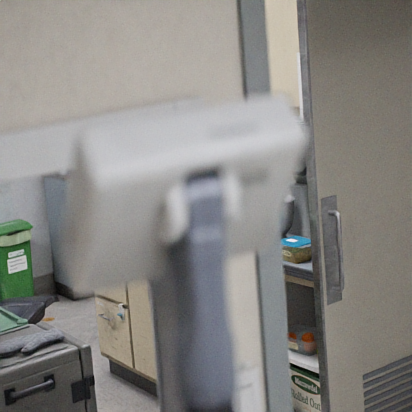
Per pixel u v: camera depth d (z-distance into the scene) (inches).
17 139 60.32
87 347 132.44
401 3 149.57
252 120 33.70
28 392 126.05
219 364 33.91
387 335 154.83
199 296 33.39
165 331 72.76
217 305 33.60
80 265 33.51
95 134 31.67
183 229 32.99
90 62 63.22
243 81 70.05
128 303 230.55
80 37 62.65
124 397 233.00
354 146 146.98
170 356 72.70
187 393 34.29
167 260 36.33
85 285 34.11
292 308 191.05
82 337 282.23
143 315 223.61
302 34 140.06
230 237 35.97
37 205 327.27
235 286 71.58
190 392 34.19
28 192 324.99
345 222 147.45
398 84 150.87
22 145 60.55
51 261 332.18
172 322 71.59
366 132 148.08
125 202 31.96
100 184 30.94
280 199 35.73
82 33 62.71
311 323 194.21
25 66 60.74
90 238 32.54
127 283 35.09
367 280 151.20
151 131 32.31
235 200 33.53
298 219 183.63
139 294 223.67
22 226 307.21
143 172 31.49
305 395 185.17
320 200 144.23
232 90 69.74
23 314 240.74
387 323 154.57
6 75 60.10
